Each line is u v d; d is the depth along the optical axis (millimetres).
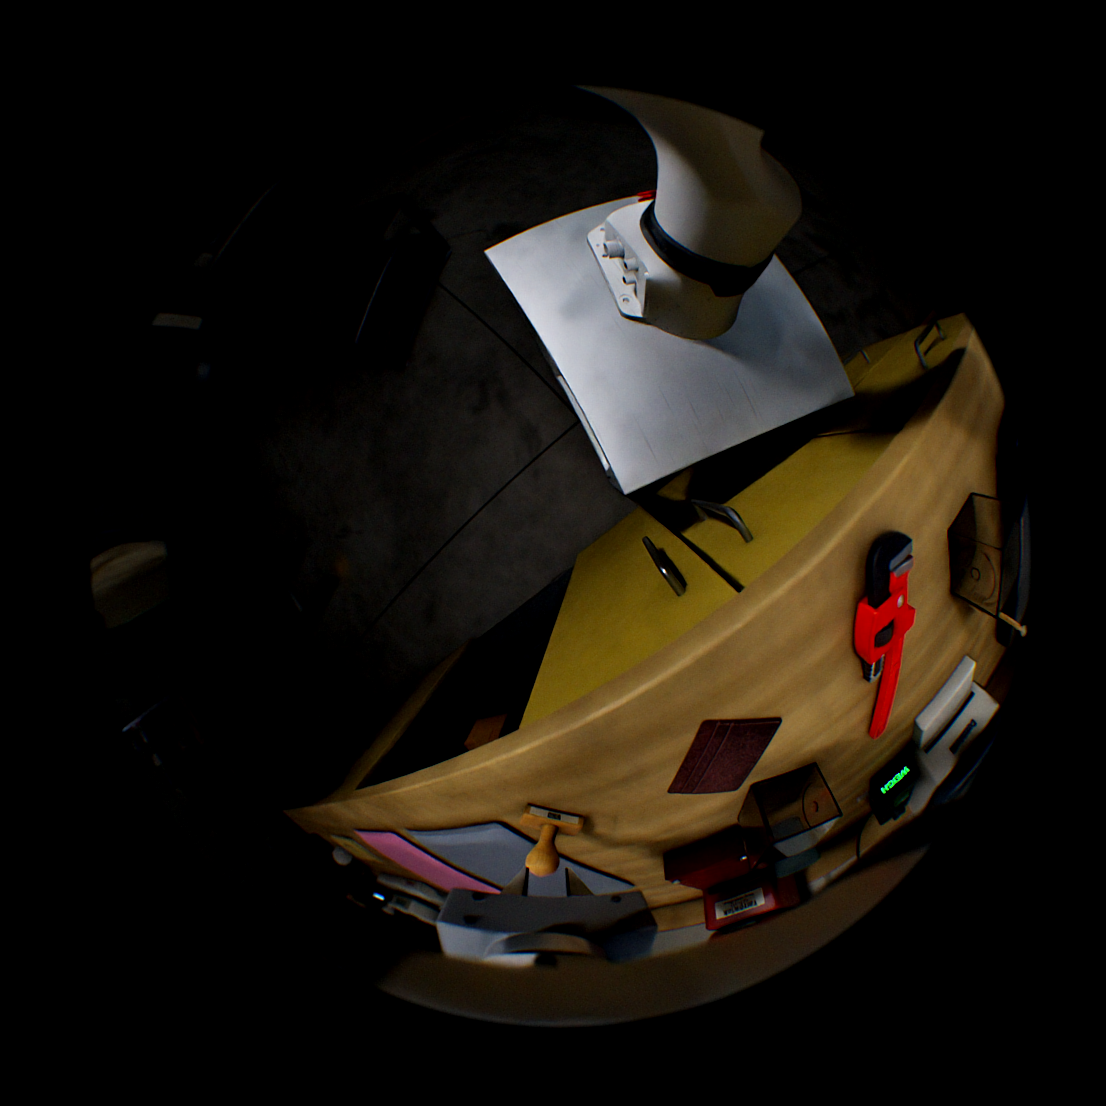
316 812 453
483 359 973
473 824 284
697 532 406
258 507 1307
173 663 852
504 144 570
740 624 177
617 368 313
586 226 257
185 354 1126
